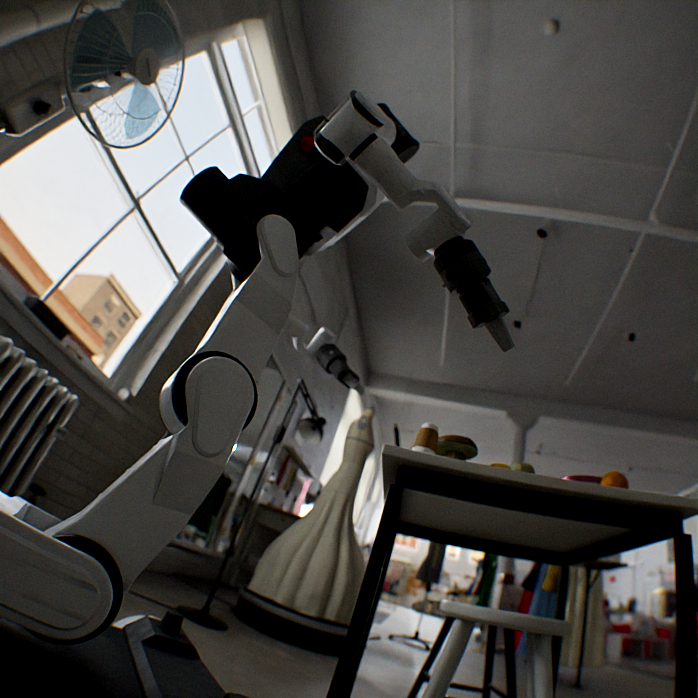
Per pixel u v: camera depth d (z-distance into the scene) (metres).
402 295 5.314
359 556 2.119
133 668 0.413
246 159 2.797
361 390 1.231
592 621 2.192
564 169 3.151
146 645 0.480
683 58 1.981
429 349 6.104
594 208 3.331
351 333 5.683
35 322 1.244
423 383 6.861
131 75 0.705
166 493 0.463
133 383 1.931
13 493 1.031
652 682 2.203
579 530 0.896
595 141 2.822
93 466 1.621
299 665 1.275
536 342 5.168
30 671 0.272
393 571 13.870
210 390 0.519
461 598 7.873
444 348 5.962
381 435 9.555
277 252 0.694
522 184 3.445
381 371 7.085
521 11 2.229
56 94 0.576
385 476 0.921
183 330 2.207
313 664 1.357
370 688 1.213
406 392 6.802
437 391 6.704
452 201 0.636
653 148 2.631
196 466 0.483
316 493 5.152
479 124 3.120
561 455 7.662
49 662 0.311
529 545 1.184
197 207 0.695
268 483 3.482
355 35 2.782
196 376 0.521
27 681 0.253
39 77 1.040
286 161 0.790
